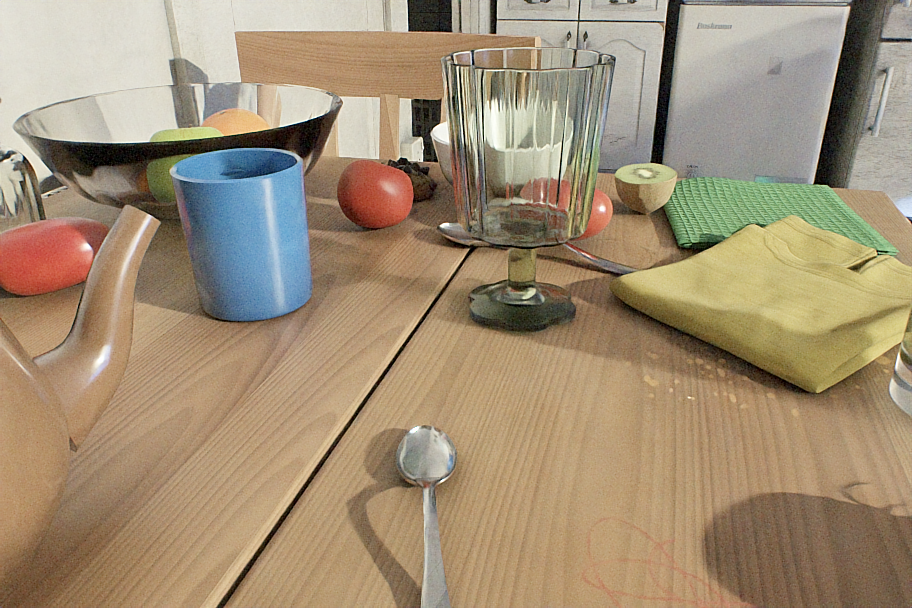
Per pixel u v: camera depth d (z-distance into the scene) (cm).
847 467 33.3
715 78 273.0
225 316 46.6
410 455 33.9
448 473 32.5
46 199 71.3
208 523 30.3
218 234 43.8
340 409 37.8
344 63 97.2
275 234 44.9
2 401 24.0
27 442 24.6
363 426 36.5
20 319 47.6
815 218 61.8
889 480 32.4
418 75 95.6
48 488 25.5
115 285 30.5
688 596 26.7
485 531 29.8
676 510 30.8
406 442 34.5
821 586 27.1
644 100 282.7
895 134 261.5
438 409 37.8
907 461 33.6
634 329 45.6
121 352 31.1
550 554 28.6
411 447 34.4
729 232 58.9
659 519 30.3
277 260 45.6
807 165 277.5
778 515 30.5
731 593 26.8
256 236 44.2
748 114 275.3
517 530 29.8
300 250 47.1
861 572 27.7
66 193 73.0
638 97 283.3
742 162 283.3
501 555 28.6
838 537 29.3
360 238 60.6
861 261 53.5
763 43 263.8
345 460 34.0
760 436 35.4
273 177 43.4
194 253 45.5
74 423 29.3
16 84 81.4
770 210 63.8
